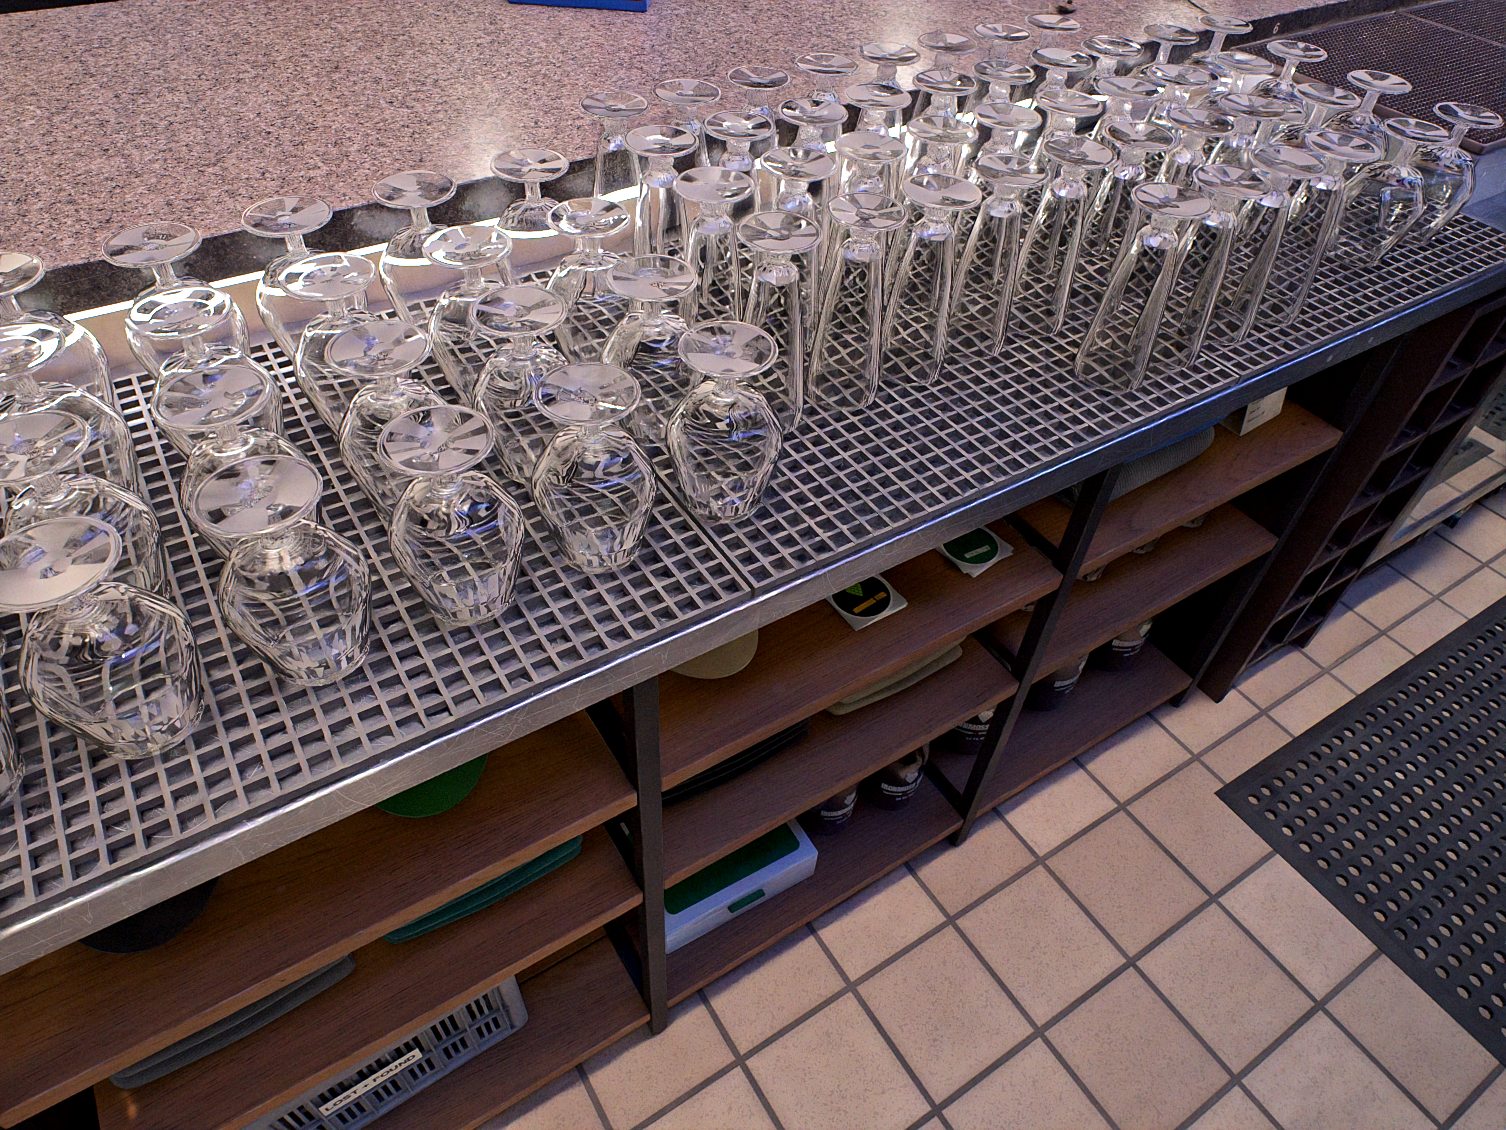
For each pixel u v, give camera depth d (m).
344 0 1.382
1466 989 1.542
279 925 0.843
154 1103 0.933
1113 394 0.982
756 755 1.197
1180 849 1.696
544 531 0.823
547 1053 1.325
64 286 0.864
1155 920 1.603
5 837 0.602
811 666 1.069
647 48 1.302
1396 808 1.774
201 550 0.774
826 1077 1.412
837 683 1.055
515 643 0.722
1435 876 1.676
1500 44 1.590
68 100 1.098
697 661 1.041
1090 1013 1.493
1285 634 1.897
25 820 0.606
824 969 1.521
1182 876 1.660
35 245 0.875
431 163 1.028
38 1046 0.767
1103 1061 1.445
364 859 0.889
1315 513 1.597
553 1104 1.371
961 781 1.656
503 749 0.977
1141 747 1.842
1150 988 1.524
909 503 0.857
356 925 0.846
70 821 0.619
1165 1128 1.386
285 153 1.029
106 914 0.602
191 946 0.827
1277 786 1.785
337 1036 0.983
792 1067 1.419
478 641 0.722
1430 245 1.255
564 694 0.717
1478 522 2.345
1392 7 1.704
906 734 1.272
